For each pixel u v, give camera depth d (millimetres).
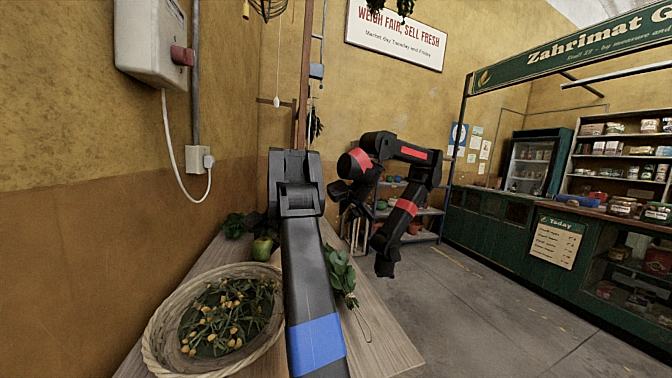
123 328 266
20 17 134
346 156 381
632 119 2014
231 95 842
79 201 203
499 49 2639
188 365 251
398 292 1462
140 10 233
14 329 137
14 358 133
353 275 446
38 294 159
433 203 2754
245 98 1162
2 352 125
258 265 462
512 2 2567
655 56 1829
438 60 2303
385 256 473
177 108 407
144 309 314
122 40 233
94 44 208
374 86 2120
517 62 1678
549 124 2786
